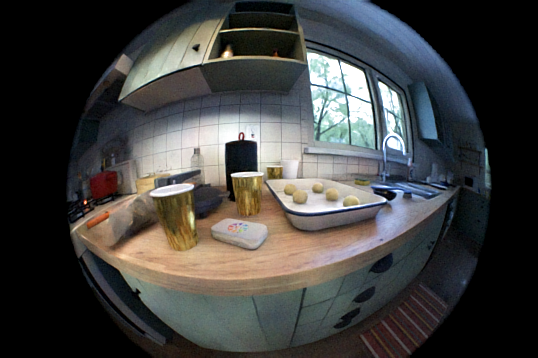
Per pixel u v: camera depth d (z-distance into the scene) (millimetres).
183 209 166
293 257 181
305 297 228
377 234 214
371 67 718
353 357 237
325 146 810
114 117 363
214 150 652
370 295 277
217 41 291
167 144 579
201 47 259
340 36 559
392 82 796
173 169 620
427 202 346
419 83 574
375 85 756
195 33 209
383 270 241
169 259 145
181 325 201
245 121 650
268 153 713
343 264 167
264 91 634
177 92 439
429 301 303
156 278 116
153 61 199
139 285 148
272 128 686
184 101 541
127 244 135
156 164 585
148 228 214
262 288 148
